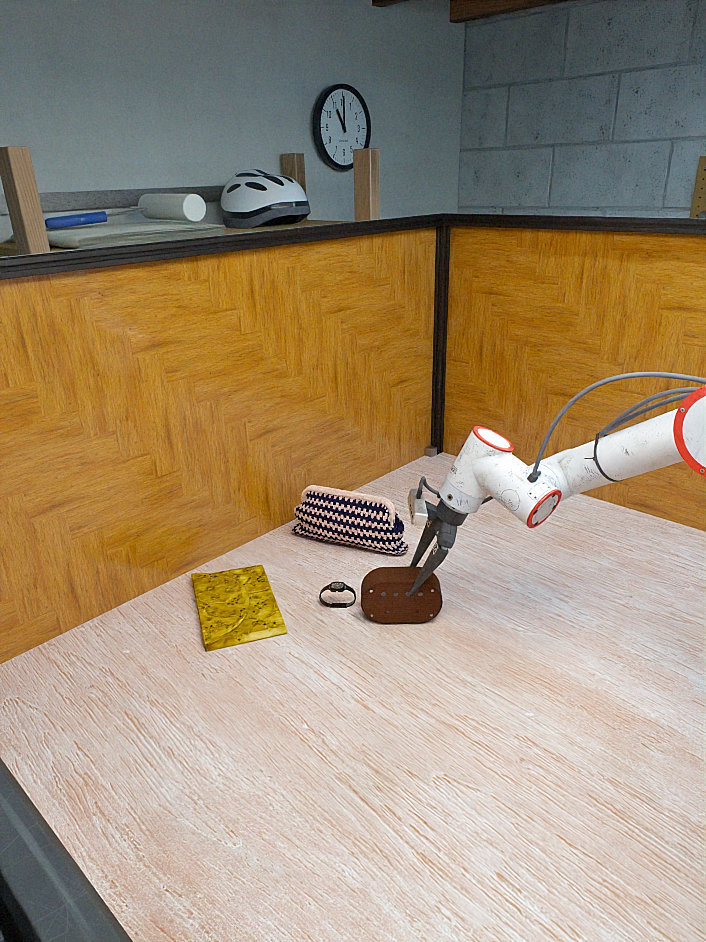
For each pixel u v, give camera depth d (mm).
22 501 1179
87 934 103
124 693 1152
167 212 1506
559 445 1804
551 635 1263
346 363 1703
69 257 1096
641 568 1465
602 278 1580
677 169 2031
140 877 847
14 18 1390
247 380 1479
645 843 871
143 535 1387
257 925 789
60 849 116
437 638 1264
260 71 1833
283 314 1505
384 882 833
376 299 1721
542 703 1104
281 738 1050
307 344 1584
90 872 855
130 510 1347
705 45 1885
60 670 1211
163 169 1710
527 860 854
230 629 1272
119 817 928
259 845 883
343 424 1758
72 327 1161
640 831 887
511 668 1183
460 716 1082
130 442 1306
